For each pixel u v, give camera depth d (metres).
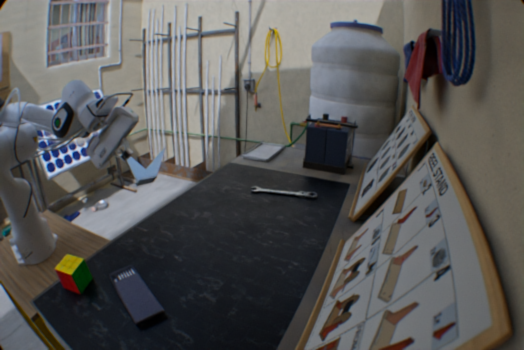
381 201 0.842
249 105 2.599
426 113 0.750
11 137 0.487
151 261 0.579
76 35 2.060
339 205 0.822
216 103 2.735
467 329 0.135
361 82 1.466
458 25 0.247
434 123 0.614
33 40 1.556
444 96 0.509
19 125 0.528
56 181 2.187
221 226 0.721
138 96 3.039
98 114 0.668
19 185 0.527
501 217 0.193
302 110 2.409
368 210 0.793
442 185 0.342
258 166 1.101
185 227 0.711
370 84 1.463
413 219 0.370
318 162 1.062
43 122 0.727
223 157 2.942
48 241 0.635
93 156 0.709
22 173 1.749
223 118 2.767
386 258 0.369
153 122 3.070
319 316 0.433
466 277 0.179
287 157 1.196
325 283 0.507
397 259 0.335
